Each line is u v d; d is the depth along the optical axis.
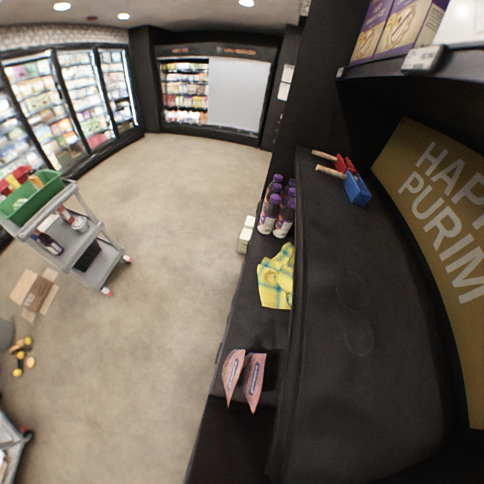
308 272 0.230
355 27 0.239
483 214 0.141
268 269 0.572
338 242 0.279
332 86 0.402
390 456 0.067
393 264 0.265
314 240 0.273
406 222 0.351
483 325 0.104
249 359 0.350
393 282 0.237
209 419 0.199
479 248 0.144
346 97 0.415
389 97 0.288
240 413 0.254
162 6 1.056
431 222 0.264
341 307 0.199
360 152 0.546
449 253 0.206
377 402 0.116
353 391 0.128
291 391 0.133
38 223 0.455
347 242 0.283
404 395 0.116
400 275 0.249
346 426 0.102
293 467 0.076
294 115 0.518
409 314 0.196
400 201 0.380
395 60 0.124
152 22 1.522
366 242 0.293
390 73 0.137
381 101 0.379
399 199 0.385
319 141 0.569
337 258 0.255
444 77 0.062
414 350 0.156
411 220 0.329
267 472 0.086
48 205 0.523
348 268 0.244
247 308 0.499
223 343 0.420
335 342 0.168
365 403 0.117
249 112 2.884
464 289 0.158
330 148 0.577
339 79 0.340
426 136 0.279
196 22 1.729
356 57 0.265
